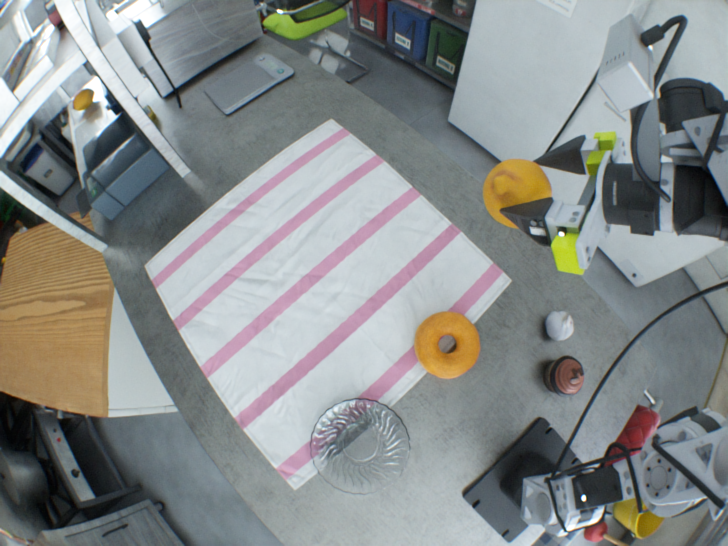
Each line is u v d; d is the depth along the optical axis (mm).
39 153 1333
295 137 616
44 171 1459
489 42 1133
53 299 635
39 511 580
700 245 890
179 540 948
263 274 515
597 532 936
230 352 471
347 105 645
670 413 1162
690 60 755
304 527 379
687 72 820
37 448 777
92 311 624
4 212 1382
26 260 682
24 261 682
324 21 1541
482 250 523
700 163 148
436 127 1774
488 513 373
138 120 424
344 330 482
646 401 1204
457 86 1480
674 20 81
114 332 643
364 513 388
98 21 342
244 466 412
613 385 436
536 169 273
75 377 565
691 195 146
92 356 585
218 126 639
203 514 1089
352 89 664
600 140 243
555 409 430
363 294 501
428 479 404
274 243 534
